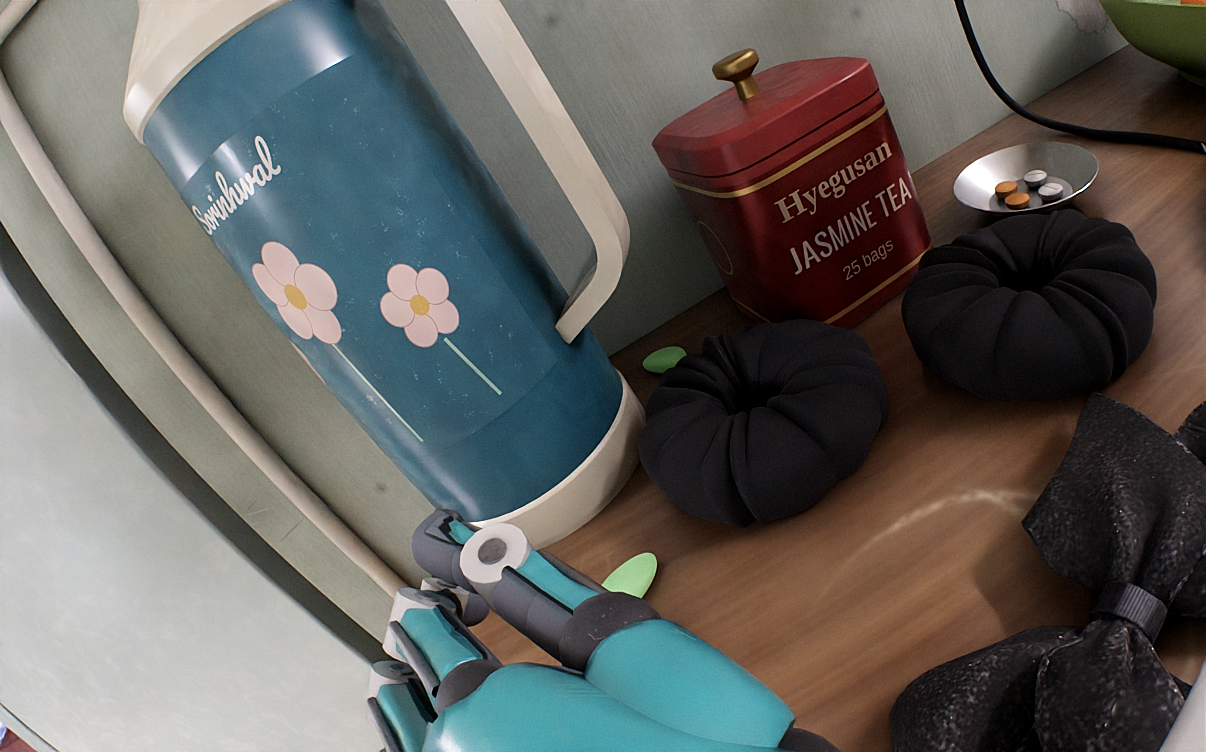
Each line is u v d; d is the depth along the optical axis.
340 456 0.409
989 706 0.122
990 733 0.118
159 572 0.440
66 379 0.361
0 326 0.331
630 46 0.338
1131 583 0.118
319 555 0.439
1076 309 0.181
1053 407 0.198
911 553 0.189
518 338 0.258
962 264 0.234
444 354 0.243
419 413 0.252
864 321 0.301
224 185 0.202
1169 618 0.120
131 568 0.434
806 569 0.208
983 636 0.153
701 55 0.348
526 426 0.266
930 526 0.193
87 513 0.405
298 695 0.524
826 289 0.288
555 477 0.278
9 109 0.252
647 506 0.278
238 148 0.195
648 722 0.060
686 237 0.394
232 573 0.454
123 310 0.336
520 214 0.368
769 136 0.253
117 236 0.317
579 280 0.392
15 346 0.340
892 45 0.363
